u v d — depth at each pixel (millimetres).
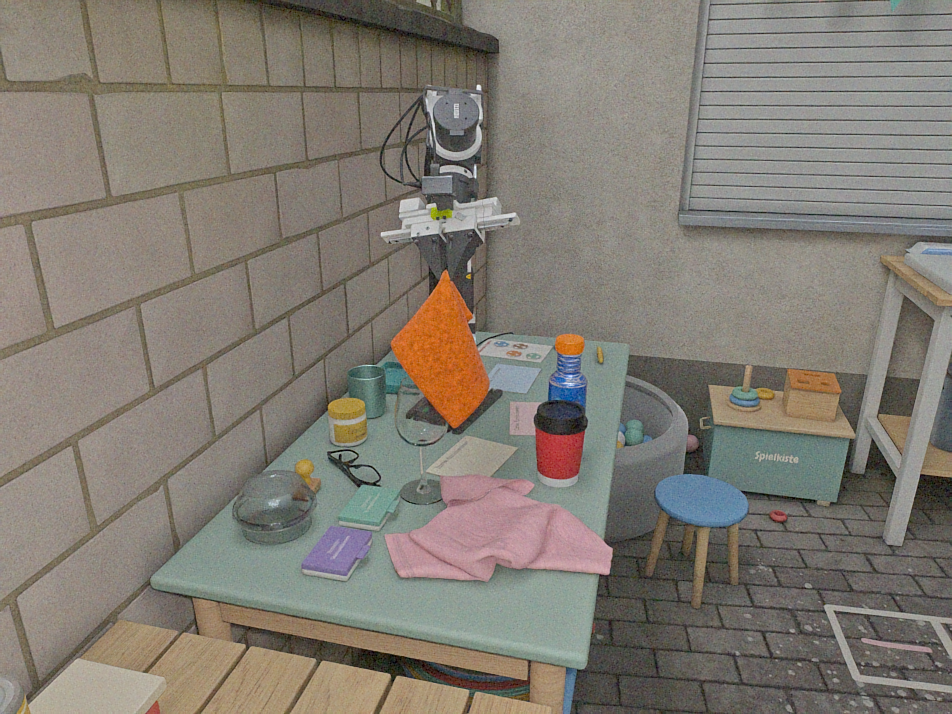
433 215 963
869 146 2363
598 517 1052
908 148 2337
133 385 886
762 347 2606
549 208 2625
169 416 960
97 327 819
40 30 710
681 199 2556
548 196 2611
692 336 2657
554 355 1701
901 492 2117
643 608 1916
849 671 1708
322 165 1332
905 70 2265
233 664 813
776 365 2616
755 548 2169
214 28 981
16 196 700
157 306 916
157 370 927
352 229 1492
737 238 2497
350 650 1694
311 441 1281
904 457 2101
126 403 876
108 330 836
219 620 975
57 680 728
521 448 1256
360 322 1576
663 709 1607
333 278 1422
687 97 2382
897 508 2137
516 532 951
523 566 910
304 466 1084
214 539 1000
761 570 2069
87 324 807
